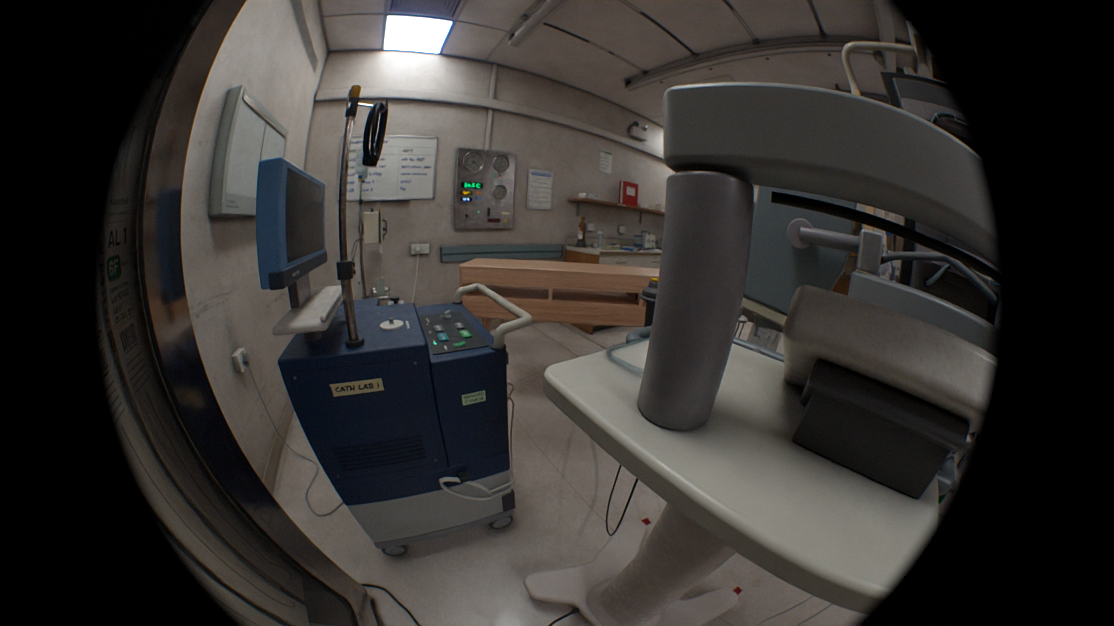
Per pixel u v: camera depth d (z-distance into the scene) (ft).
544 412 5.394
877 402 0.289
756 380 0.877
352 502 1.589
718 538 0.372
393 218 7.151
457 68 6.714
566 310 4.527
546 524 2.872
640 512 3.006
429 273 8.136
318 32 3.034
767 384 0.838
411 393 1.752
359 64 5.068
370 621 0.829
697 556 0.758
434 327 2.349
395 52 5.506
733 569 1.734
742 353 1.125
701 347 0.588
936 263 0.534
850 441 0.352
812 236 0.989
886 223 0.317
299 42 2.431
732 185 0.491
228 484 0.458
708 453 0.555
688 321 0.594
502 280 4.458
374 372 1.581
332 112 5.208
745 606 1.111
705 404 0.629
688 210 0.556
